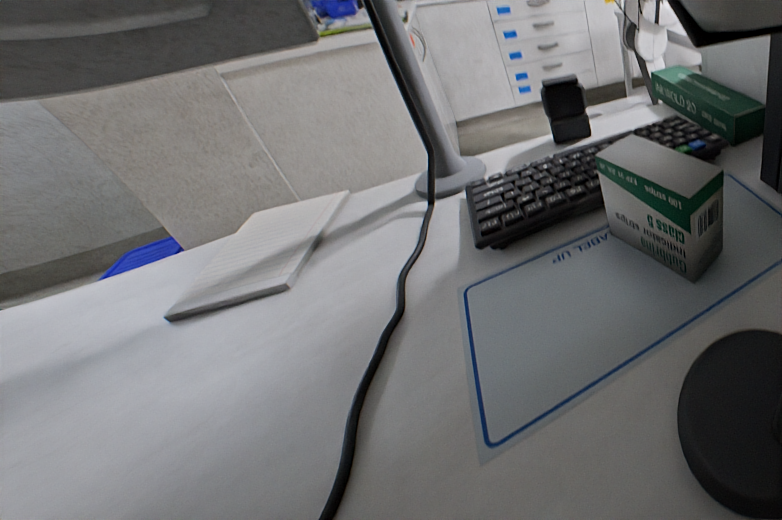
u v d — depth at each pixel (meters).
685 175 0.269
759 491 0.163
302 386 0.208
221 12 0.230
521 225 0.314
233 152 1.069
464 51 2.198
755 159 0.458
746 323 0.263
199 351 0.219
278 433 0.184
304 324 0.246
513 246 0.324
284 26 0.259
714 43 0.084
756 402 0.192
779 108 0.341
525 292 0.281
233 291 0.257
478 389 0.217
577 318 0.263
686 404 0.197
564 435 0.198
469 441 0.192
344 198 0.371
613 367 0.233
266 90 1.081
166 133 0.932
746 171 0.434
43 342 0.214
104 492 0.150
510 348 0.241
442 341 0.243
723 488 0.166
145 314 0.239
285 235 0.316
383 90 1.311
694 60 3.354
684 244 0.274
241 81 1.027
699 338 0.252
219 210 1.094
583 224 0.351
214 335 0.230
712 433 0.183
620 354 0.241
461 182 0.393
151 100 0.883
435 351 0.237
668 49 3.133
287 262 0.288
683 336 0.253
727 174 0.427
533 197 0.344
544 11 2.397
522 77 2.486
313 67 1.145
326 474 0.171
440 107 1.788
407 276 0.291
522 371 0.228
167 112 0.918
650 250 0.309
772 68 0.332
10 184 1.066
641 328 0.258
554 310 0.268
